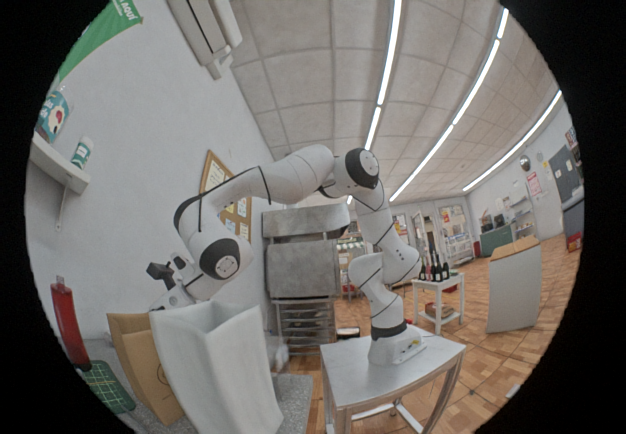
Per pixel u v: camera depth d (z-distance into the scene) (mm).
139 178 366
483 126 1357
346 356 420
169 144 510
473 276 2215
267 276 1463
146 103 339
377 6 477
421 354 288
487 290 1262
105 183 222
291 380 213
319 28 736
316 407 527
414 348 327
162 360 61
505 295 496
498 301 549
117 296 201
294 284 1367
